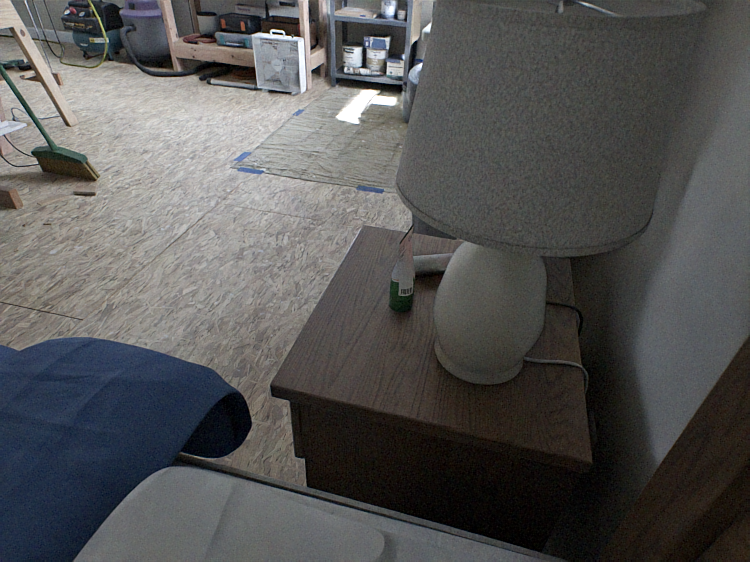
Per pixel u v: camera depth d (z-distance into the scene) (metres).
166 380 0.542
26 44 2.631
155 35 4.019
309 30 3.772
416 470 0.710
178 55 3.932
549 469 0.633
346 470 0.758
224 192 2.396
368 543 0.378
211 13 4.081
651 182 0.451
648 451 0.632
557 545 0.964
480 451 0.647
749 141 0.535
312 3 3.937
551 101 0.386
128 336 1.570
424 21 3.806
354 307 0.795
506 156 0.415
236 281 1.825
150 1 3.939
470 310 0.599
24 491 0.432
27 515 0.416
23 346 1.519
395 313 0.787
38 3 4.545
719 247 0.551
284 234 2.107
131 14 3.896
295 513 0.397
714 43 0.680
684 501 0.374
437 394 0.656
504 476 0.665
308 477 0.800
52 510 0.420
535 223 0.434
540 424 0.624
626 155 0.413
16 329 1.577
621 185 0.427
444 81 0.433
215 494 0.405
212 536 0.365
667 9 0.473
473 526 0.758
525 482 0.661
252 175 2.564
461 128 0.429
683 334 0.595
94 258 1.905
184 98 3.532
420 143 0.478
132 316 1.647
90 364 0.547
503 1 0.542
